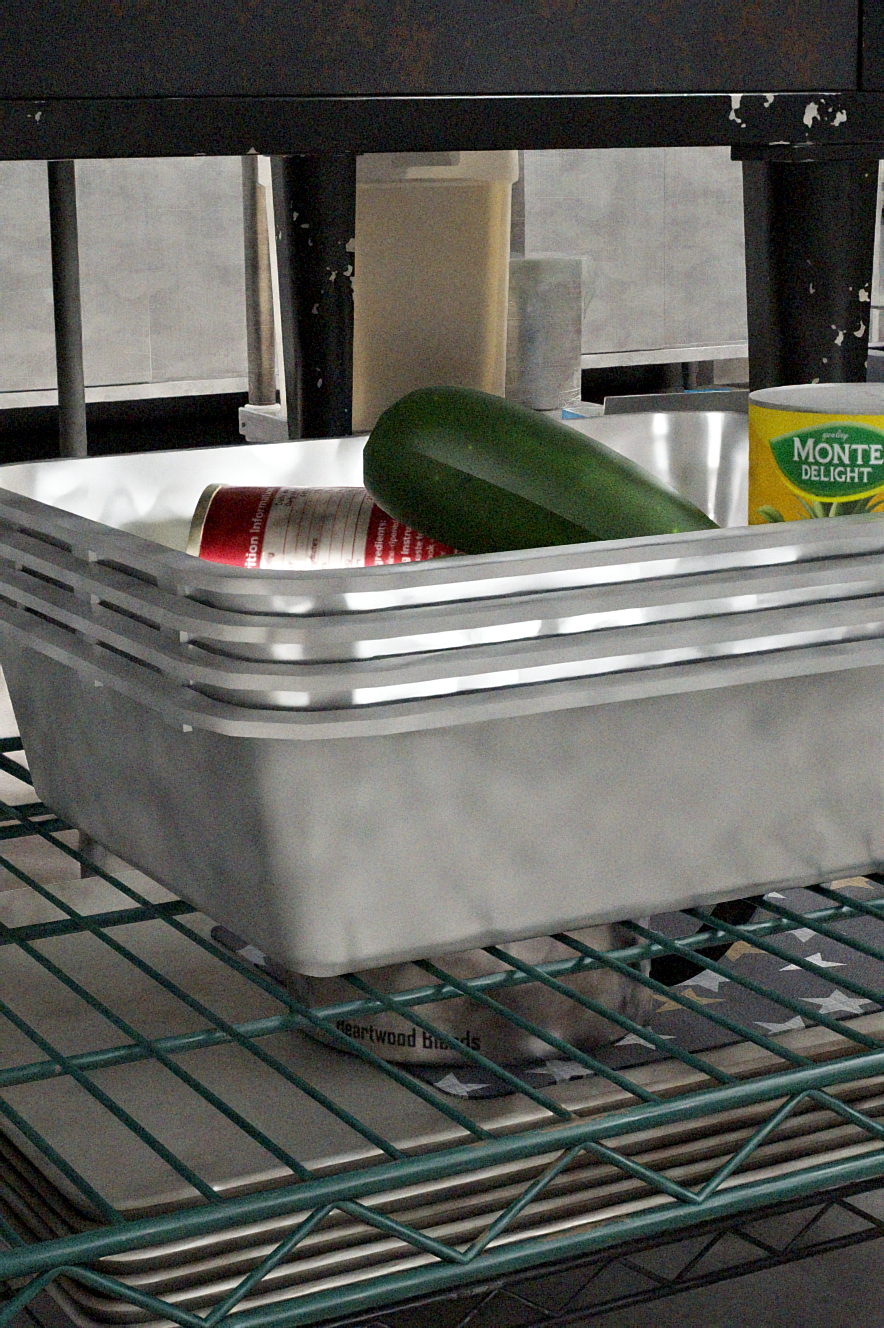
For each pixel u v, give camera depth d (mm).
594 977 1270
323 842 655
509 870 686
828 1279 1496
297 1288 1098
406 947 680
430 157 3448
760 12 1796
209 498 824
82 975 1409
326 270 2779
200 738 672
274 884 664
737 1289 1486
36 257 4917
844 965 1399
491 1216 1141
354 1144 1168
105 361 5024
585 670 676
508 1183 1150
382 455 734
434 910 679
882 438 738
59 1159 565
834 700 720
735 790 715
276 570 633
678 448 965
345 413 2825
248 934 691
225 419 6001
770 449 759
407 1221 1119
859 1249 1536
